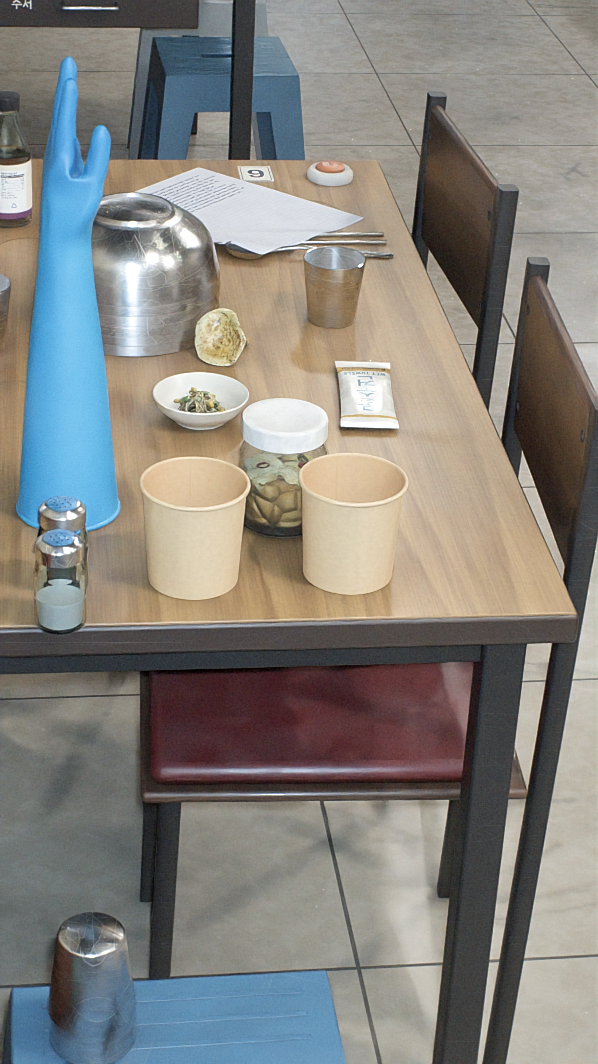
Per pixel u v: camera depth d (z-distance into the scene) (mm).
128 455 2041
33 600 1794
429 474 2035
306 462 1922
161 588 1812
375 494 1864
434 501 1987
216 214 2634
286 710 2117
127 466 2021
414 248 2564
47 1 3787
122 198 2295
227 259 2504
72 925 1627
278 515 1895
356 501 1874
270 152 4500
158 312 2225
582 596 1955
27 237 2537
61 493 1882
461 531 1937
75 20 3811
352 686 2162
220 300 2393
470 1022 2094
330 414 2143
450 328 2352
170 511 1761
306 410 1901
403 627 1801
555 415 2030
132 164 2787
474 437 2111
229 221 2615
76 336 1821
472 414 2158
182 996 1720
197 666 1849
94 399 1858
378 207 2685
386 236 2596
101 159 1735
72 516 1763
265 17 4583
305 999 1725
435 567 1876
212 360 2234
